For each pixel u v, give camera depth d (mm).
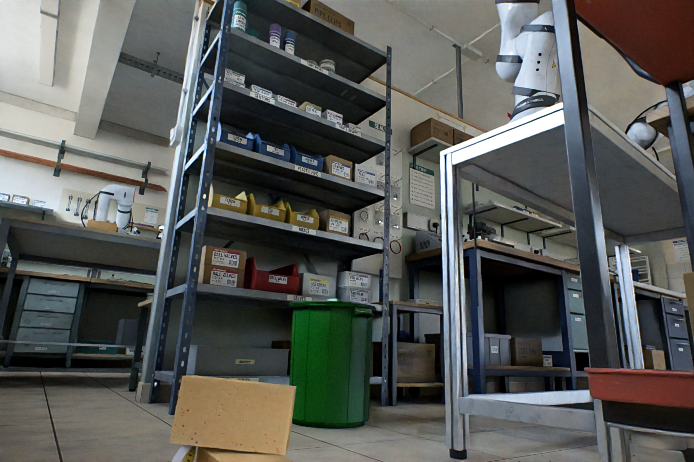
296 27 2390
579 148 603
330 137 2388
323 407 1393
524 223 3488
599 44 3741
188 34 3812
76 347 4545
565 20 658
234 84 1946
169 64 4225
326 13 2428
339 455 1023
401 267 2786
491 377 3108
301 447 1095
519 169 1315
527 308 3082
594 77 4175
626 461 784
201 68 2274
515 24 1324
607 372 514
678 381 458
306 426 1403
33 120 4966
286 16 2314
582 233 578
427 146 2972
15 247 2874
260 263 2275
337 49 2550
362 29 3677
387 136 2425
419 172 3100
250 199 1955
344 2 3402
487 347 2421
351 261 2606
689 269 5904
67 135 5133
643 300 3805
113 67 3891
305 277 2000
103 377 3221
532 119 1043
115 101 4899
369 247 2211
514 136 1075
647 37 791
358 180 2282
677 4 716
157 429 1258
